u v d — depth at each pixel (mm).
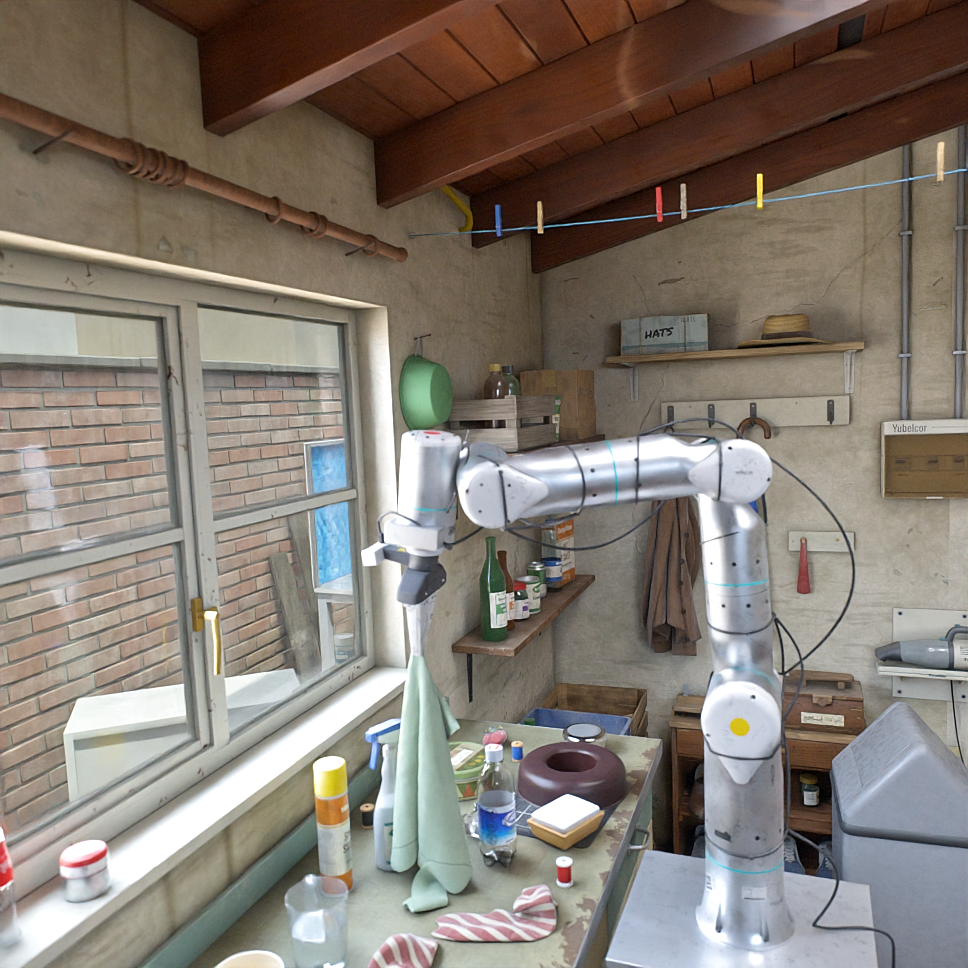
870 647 2921
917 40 2054
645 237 3042
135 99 1237
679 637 3039
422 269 2183
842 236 2814
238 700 2889
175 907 1308
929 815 2099
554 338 3202
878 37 2083
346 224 1816
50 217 1095
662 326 2853
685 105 2220
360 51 1268
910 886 2131
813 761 2752
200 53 1365
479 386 2571
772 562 3007
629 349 2898
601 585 3241
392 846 1538
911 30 2057
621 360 2903
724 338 2983
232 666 3950
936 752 2134
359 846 1635
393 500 2060
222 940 1362
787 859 2876
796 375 2912
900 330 2783
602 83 1738
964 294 2707
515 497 1249
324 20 1282
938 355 2752
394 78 1669
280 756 1595
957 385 2723
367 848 1627
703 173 2837
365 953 1315
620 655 3244
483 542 2597
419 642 1446
